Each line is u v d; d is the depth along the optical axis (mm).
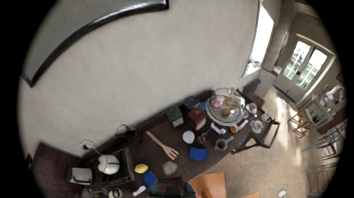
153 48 275
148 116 542
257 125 569
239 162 885
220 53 456
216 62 502
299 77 782
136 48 240
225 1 171
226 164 924
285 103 1271
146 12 151
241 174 756
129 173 321
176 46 314
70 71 112
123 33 171
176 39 288
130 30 176
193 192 118
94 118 303
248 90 986
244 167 809
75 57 103
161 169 371
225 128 479
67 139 202
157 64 338
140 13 144
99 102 281
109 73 240
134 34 195
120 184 292
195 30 284
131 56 251
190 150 407
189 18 228
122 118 429
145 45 249
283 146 718
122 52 219
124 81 305
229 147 395
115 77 267
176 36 277
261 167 701
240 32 368
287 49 731
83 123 264
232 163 909
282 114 1119
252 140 1041
